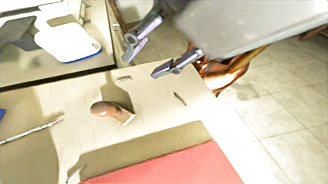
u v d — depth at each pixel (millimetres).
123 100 204
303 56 1095
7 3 316
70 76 314
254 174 133
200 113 179
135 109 193
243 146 149
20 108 215
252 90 947
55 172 152
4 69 332
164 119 179
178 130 168
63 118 196
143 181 130
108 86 225
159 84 217
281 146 716
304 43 1189
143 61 1262
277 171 652
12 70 326
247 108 868
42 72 309
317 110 814
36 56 353
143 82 223
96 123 185
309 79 955
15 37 285
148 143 162
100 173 147
